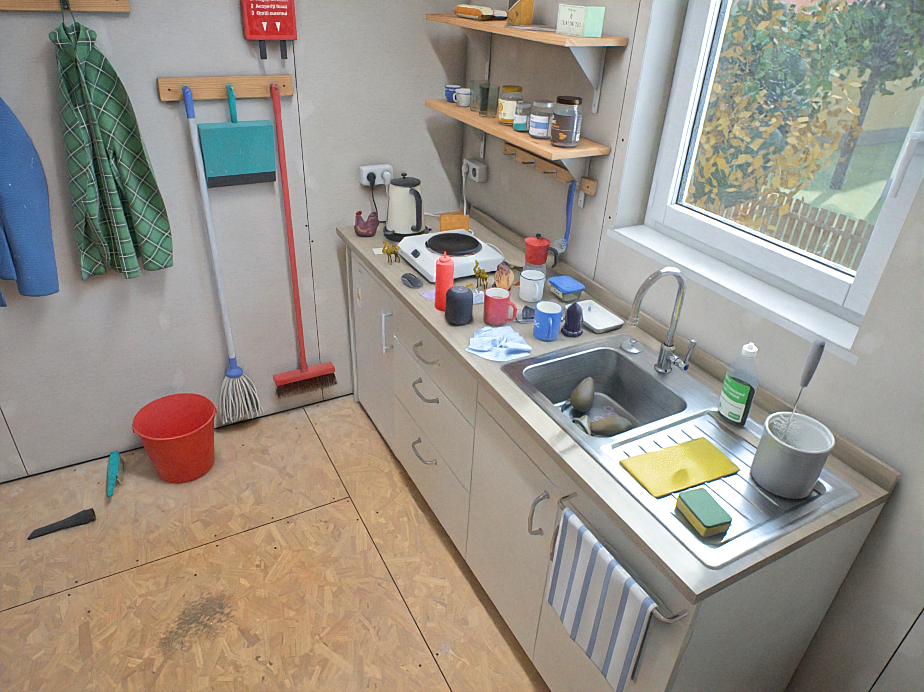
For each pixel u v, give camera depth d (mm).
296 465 2610
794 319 1499
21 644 1886
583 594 1343
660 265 1830
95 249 2157
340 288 2752
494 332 1809
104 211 2126
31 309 2204
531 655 1794
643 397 1737
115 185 2079
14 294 2157
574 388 1833
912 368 1274
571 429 1480
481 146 2559
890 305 1286
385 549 2255
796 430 1367
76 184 2004
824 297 1516
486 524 1881
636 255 1909
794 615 1442
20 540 2217
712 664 1326
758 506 1294
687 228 1843
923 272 1219
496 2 2271
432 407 2070
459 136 2680
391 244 2421
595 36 1715
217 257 2367
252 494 2457
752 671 1495
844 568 1456
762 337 1574
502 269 2065
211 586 2090
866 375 1361
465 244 2234
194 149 2157
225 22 2075
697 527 1225
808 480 1290
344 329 2862
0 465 2409
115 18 1932
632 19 1729
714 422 1539
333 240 2629
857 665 1532
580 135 2020
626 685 1276
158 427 2556
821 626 1600
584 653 1523
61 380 2368
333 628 1978
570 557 1374
